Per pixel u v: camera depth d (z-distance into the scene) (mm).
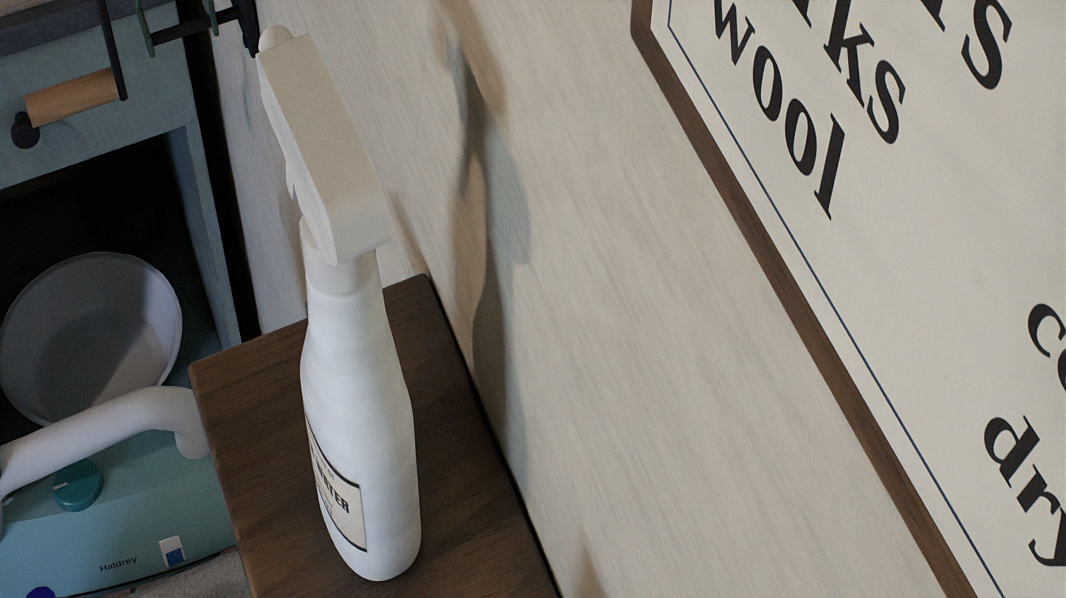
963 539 314
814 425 401
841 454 389
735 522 478
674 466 522
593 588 676
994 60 260
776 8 334
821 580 423
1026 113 255
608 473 605
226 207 2173
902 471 334
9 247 2428
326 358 645
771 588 462
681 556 541
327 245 579
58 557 1191
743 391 443
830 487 401
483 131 656
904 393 323
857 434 351
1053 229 256
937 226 292
